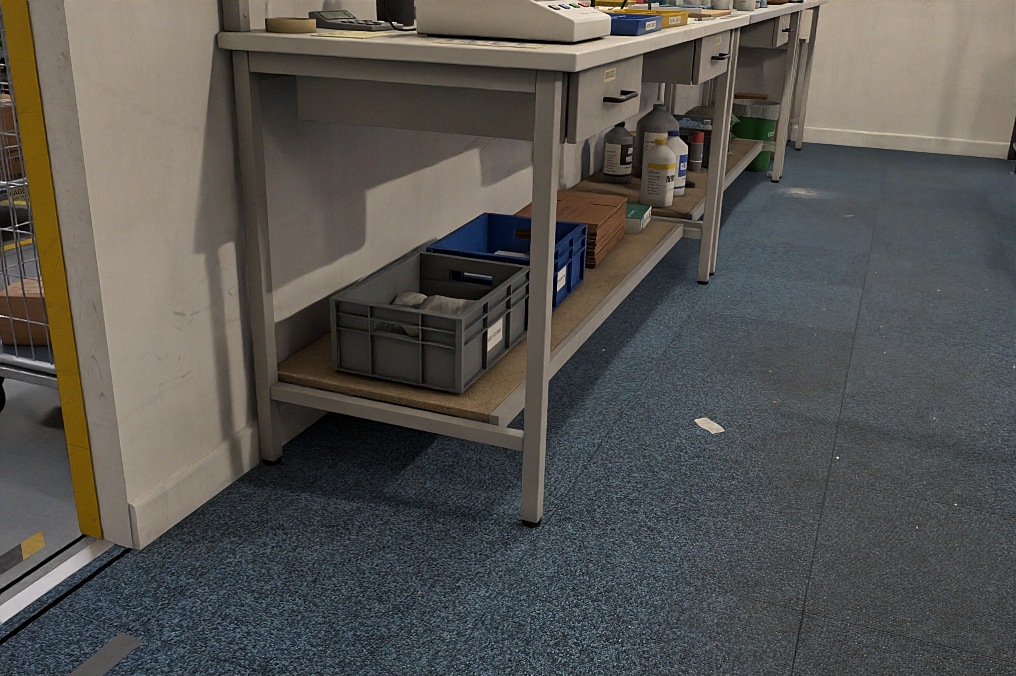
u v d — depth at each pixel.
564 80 1.686
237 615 1.629
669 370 2.673
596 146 4.212
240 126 1.860
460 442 2.239
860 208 4.592
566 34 1.706
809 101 6.289
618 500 2.013
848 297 3.319
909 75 6.025
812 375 2.666
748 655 1.567
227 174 1.891
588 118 1.762
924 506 2.022
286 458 2.145
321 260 2.261
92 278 1.623
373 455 2.169
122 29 1.583
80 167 1.556
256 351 2.023
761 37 4.096
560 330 2.350
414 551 1.819
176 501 1.876
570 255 2.547
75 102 1.517
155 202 1.716
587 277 2.757
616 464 2.159
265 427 2.081
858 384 2.616
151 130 1.680
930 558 1.842
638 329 2.971
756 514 1.975
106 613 1.625
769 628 1.633
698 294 3.308
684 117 4.675
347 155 2.297
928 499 2.049
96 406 1.718
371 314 1.992
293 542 1.837
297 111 2.078
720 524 1.936
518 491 2.037
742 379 2.628
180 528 1.872
